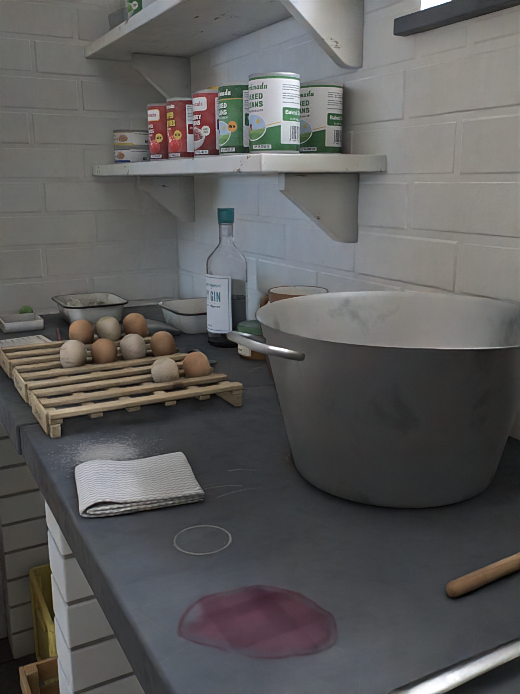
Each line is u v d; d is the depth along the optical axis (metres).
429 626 0.518
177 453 0.817
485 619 0.527
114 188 1.751
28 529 1.712
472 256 0.923
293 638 0.504
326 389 0.668
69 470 0.799
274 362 0.731
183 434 0.909
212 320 1.367
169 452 0.849
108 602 0.584
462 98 0.907
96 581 0.617
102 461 0.786
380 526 0.666
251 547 0.629
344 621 0.524
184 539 0.644
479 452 0.681
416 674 0.469
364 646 0.497
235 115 1.070
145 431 0.921
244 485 0.757
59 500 0.736
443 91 0.936
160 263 1.849
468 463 0.682
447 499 0.698
